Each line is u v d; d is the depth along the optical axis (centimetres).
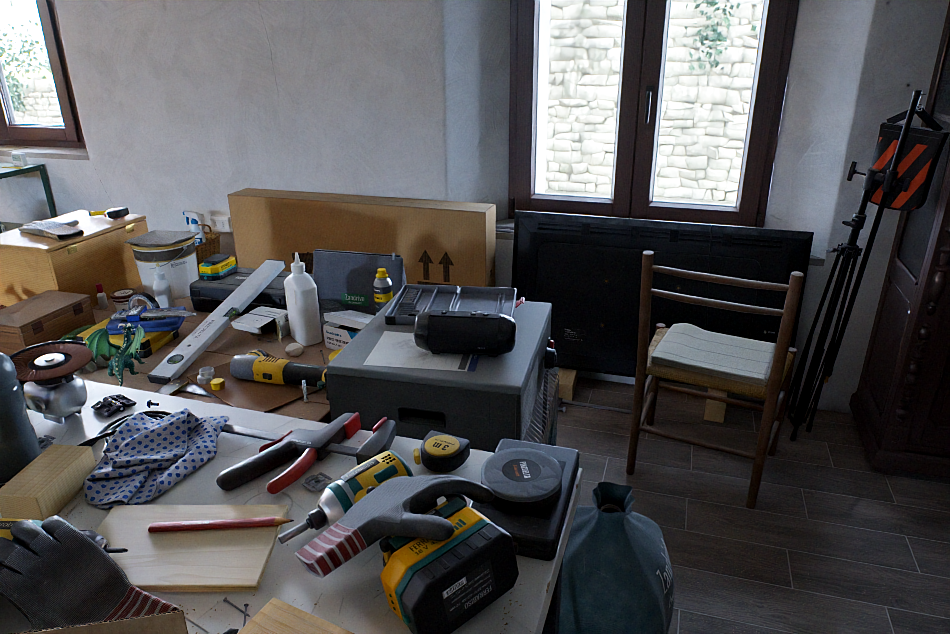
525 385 137.7
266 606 65.0
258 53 304.9
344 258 203.3
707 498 234.9
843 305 246.4
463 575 64.1
